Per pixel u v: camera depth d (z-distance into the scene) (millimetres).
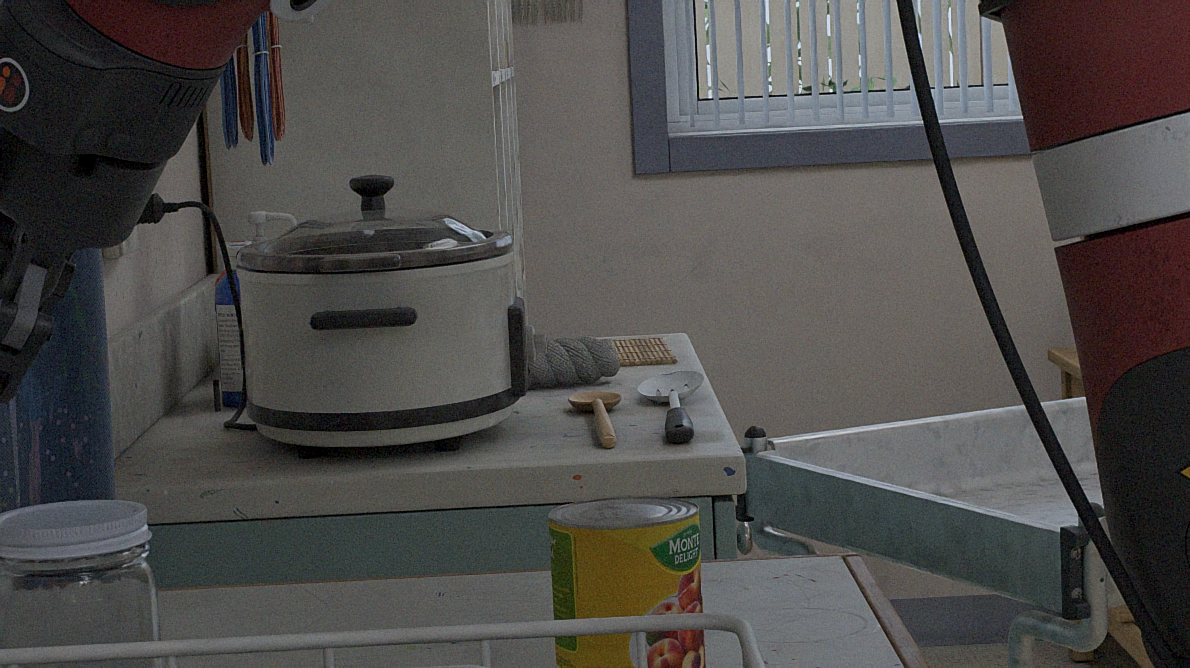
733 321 4904
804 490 2674
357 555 2042
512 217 3753
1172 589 793
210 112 2930
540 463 2042
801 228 4884
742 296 4898
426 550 2042
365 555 2042
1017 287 4905
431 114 2935
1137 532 799
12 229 1128
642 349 2745
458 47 2926
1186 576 785
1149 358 775
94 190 1077
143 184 1092
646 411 2306
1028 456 2958
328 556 2041
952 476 2910
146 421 2333
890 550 2529
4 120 1038
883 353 4917
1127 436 790
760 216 4880
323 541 2040
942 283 4902
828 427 4932
